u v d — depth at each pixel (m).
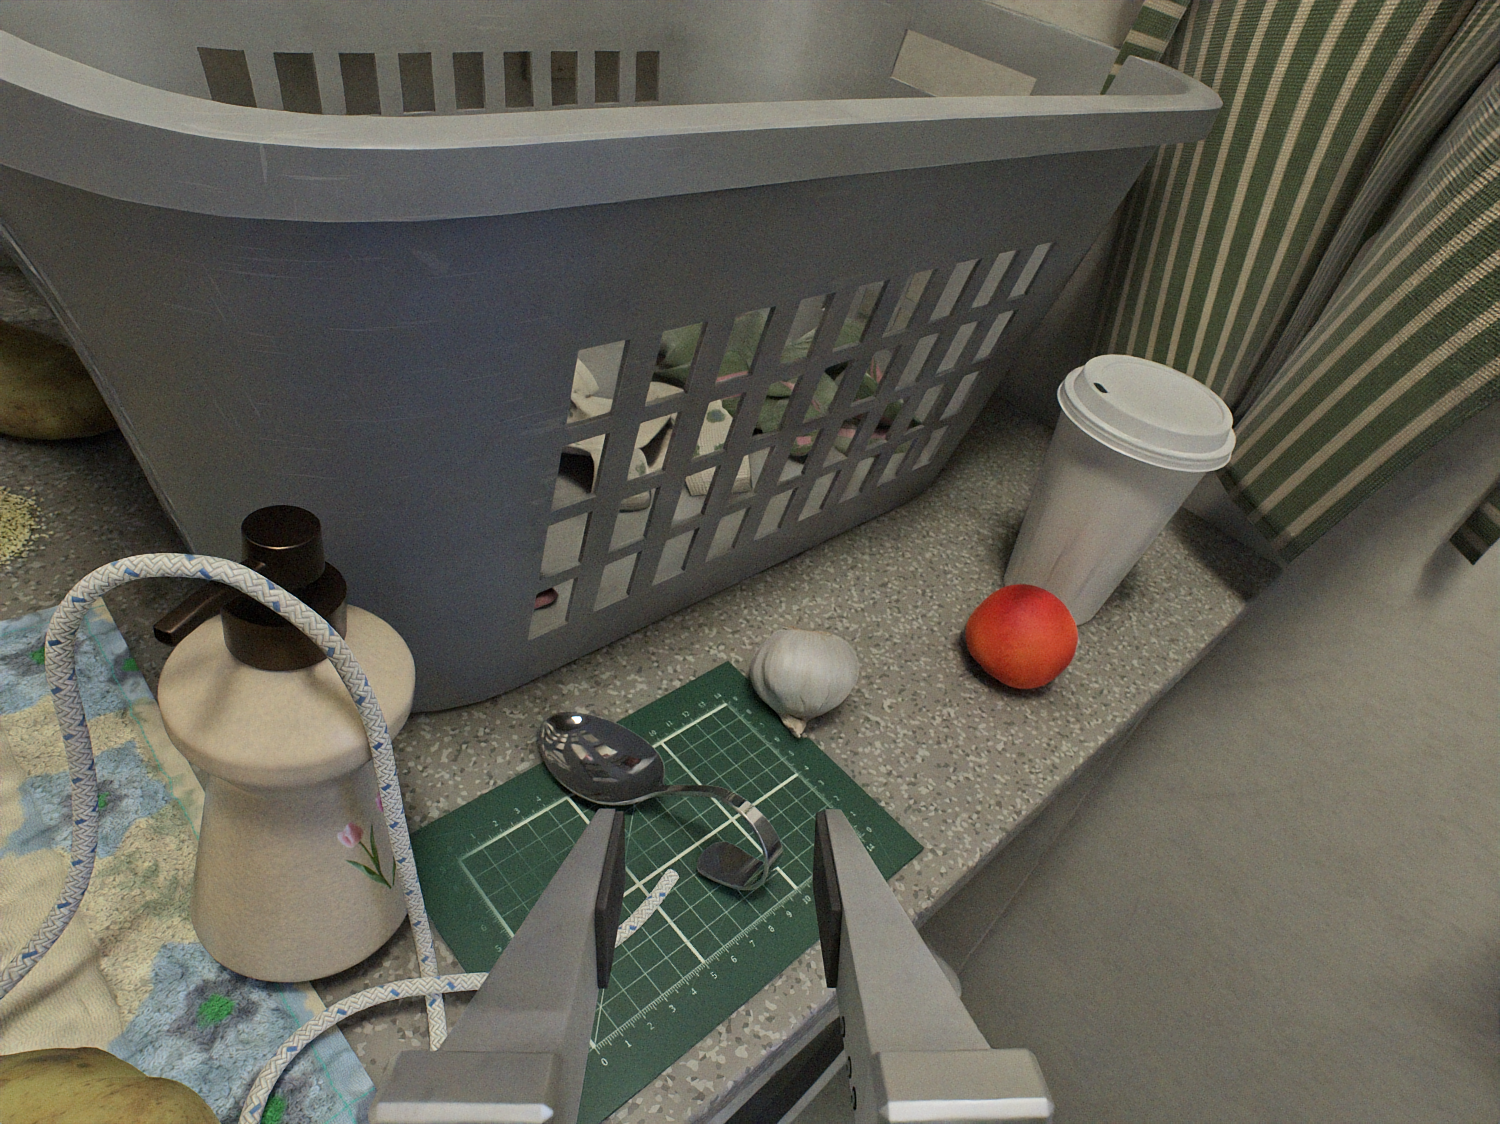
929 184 0.351
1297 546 0.531
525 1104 0.119
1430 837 0.637
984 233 0.408
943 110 0.304
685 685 0.442
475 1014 0.138
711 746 0.417
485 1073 0.123
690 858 0.372
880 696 0.464
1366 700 0.637
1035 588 0.477
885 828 0.401
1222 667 0.711
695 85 0.655
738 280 0.315
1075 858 0.891
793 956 0.348
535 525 0.338
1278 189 0.506
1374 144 0.491
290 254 0.214
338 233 0.212
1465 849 0.624
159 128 0.172
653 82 0.872
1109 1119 0.984
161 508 0.467
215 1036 0.287
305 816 0.261
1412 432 0.462
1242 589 0.603
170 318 0.230
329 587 0.242
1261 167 0.503
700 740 0.418
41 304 0.586
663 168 0.233
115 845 0.327
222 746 0.230
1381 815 0.657
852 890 0.172
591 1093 0.298
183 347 0.237
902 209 0.351
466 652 0.373
